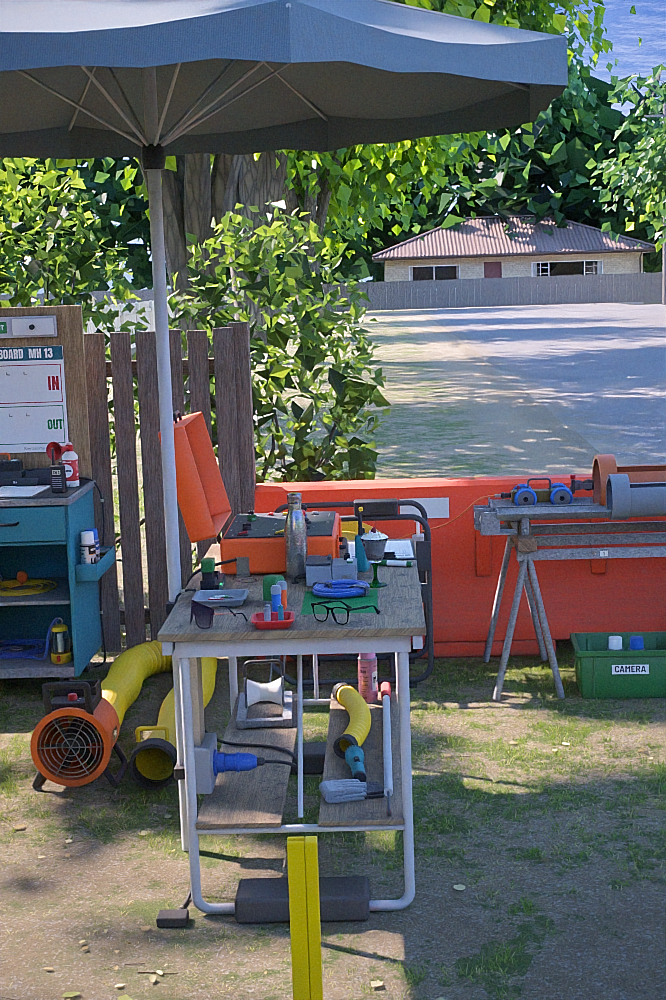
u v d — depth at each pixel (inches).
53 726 205.58
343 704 192.48
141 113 198.64
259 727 187.17
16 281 292.64
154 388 256.07
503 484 257.93
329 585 166.60
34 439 251.78
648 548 225.98
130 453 257.97
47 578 254.62
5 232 285.02
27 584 249.33
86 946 149.69
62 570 255.51
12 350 249.59
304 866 99.85
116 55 118.93
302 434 280.46
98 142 205.62
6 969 145.75
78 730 197.43
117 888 164.37
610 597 257.39
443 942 148.42
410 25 140.21
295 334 313.27
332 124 203.53
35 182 292.77
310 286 304.36
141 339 254.85
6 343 249.67
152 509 259.30
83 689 193.87
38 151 202.38
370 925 152.87
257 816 156.17
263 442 313.15
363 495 258.78
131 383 256.11
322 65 180.53
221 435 256.94
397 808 157.11
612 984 138.52
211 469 195.59
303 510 182.15
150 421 256.96
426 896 159.52
